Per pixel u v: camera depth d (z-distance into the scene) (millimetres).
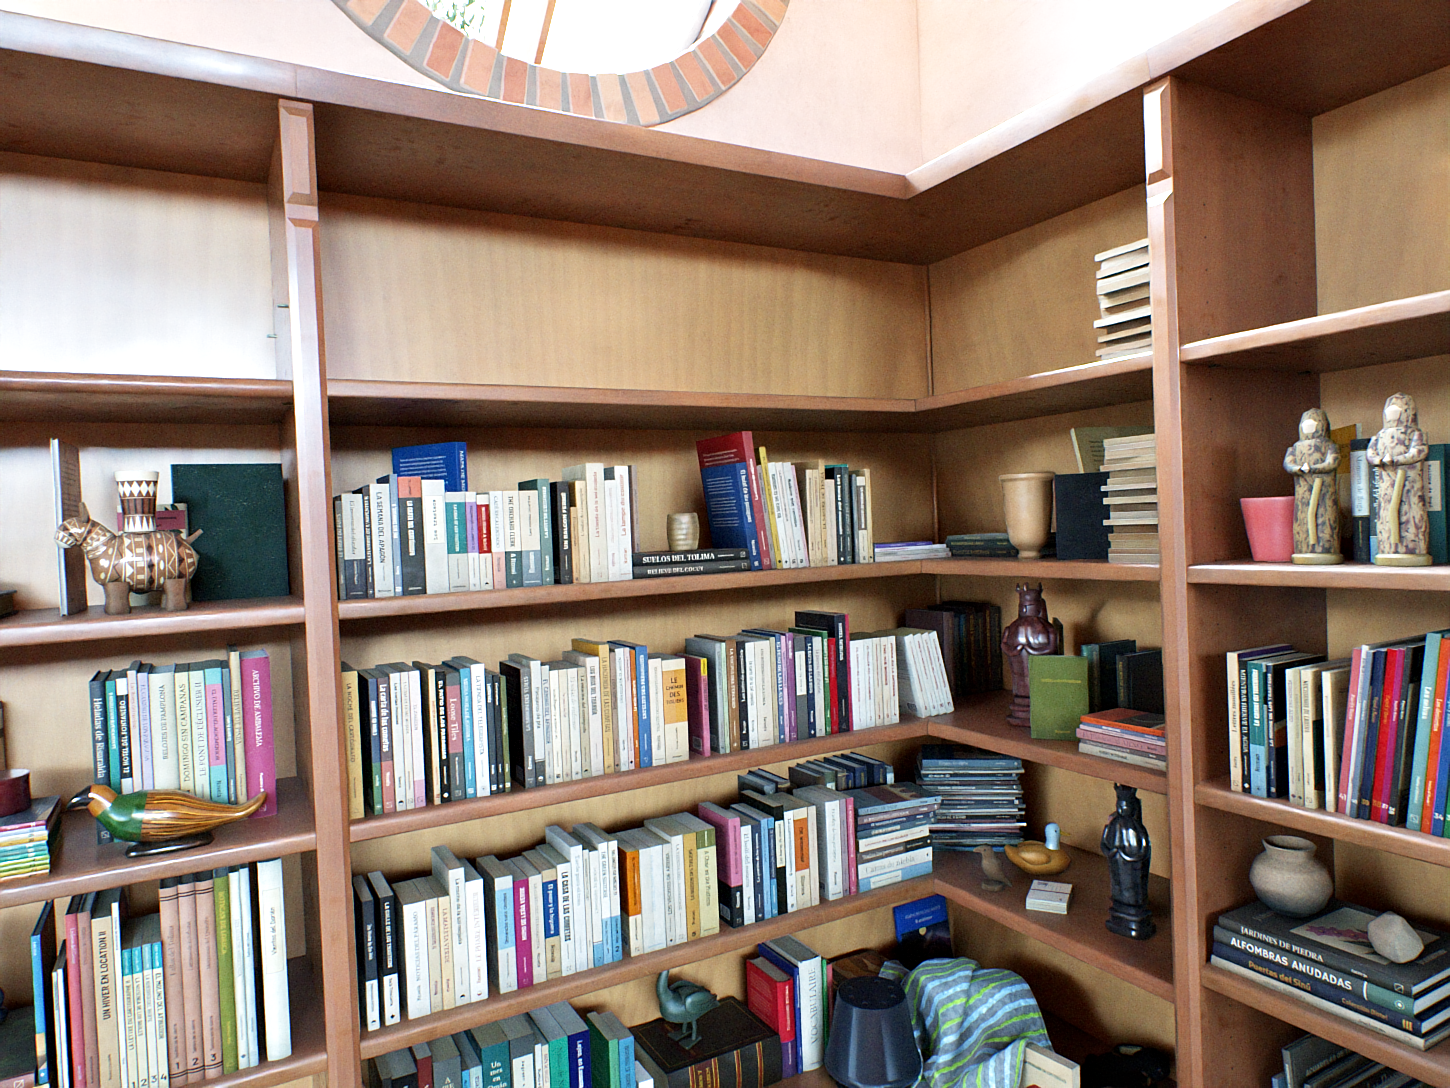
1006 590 2271
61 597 1330
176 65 1297
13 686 1527
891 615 2404
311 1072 1390
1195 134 1458
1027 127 1639
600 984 1611
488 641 1903
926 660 2003
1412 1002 1210
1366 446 1321
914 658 1987
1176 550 1437
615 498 1658
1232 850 1496
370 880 1544
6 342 1524
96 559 1320
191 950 1336
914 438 2443
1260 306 1538
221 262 1674
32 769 1539
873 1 2394
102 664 1586
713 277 2157
